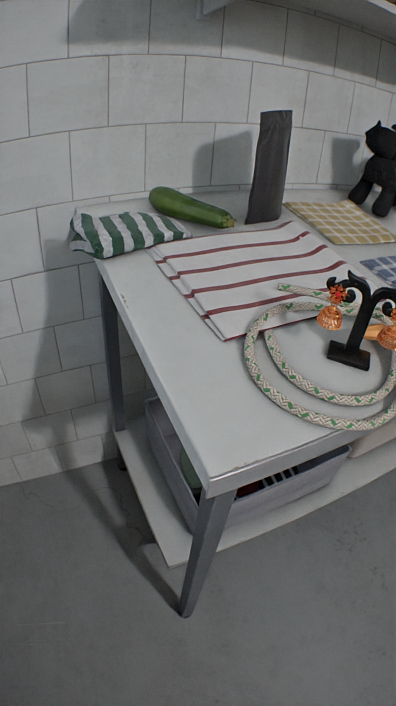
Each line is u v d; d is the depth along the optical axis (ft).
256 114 2.520
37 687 2.605
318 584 3.536
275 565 3.711
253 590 3.511
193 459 1.267
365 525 4.020
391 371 1.464
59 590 3.392
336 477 3.677
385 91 2.638
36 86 1.885
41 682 2.652
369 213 2.843
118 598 3.397
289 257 2.095
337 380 1.464
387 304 1.351
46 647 2.932
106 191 2.560
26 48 1.684
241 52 2.139
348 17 1.896
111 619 3.229
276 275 1.945
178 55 2.045
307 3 1.762
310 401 1.383
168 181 2.678
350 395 1.363
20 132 2.051
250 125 2.570
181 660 2.964
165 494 3.507
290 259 2.079
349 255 2.233
